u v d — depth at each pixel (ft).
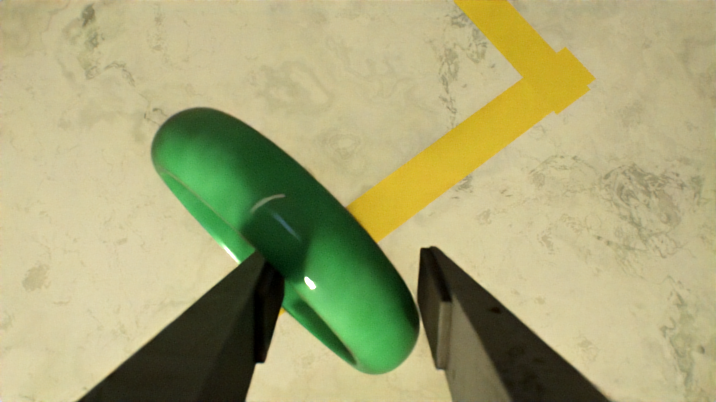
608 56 1.243
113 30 1.245
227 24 1.251
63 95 1.206
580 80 1.227
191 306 0.299
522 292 1.116
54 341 1.083
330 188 1.163
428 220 1.149
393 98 1.213
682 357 1.089
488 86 1.222
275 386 1.068
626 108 1.213
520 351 0.263
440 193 1.162
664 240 1.144
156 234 1.136
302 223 0.334
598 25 1.261
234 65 1.227
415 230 1.144
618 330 1.100
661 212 1.159
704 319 1.107
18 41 1.235
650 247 1.141
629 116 1.209
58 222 1.139
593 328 1.100
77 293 1.106
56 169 1.166
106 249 1.127
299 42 1.243
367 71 1.228
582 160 1.184
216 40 1.242
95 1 1.261
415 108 1.208
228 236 0.529
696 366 1.085
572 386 0.233
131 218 1.143
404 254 1.131
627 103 1.216
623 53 1.245
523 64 1.235
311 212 0.337
